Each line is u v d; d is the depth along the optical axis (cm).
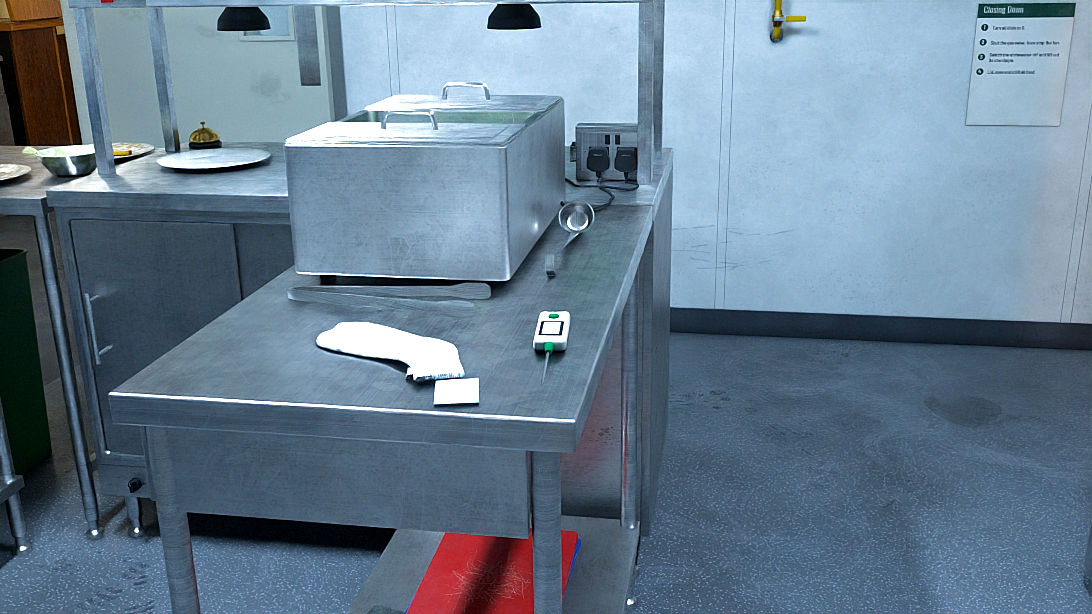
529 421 113.6
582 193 220.5
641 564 249.7
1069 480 285.4
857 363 369.1
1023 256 371.4
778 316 393.4
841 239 380.8
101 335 246.0
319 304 152.3
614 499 235.2
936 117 362.0
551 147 187.2
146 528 267.4
